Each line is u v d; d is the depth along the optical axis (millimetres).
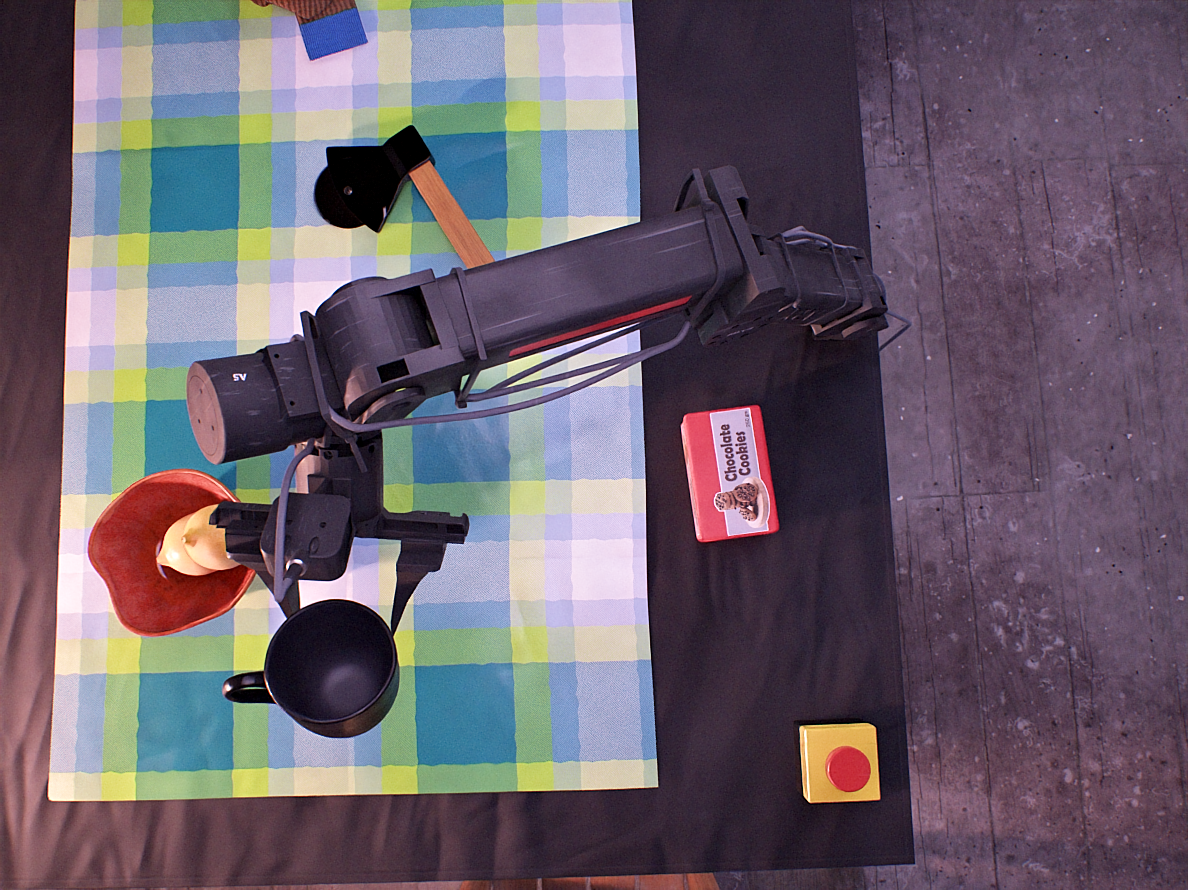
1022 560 1752
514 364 975
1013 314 1813
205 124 1012
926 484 1772
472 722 929
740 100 1013
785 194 999
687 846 913
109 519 900
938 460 1777
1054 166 1852
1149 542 1754
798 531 953
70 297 987
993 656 1730
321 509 553
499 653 937
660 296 562
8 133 1013
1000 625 1737
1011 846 1686
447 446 965
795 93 1014
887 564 948
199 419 556
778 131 1008
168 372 976
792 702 931
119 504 899
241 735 928
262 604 945
